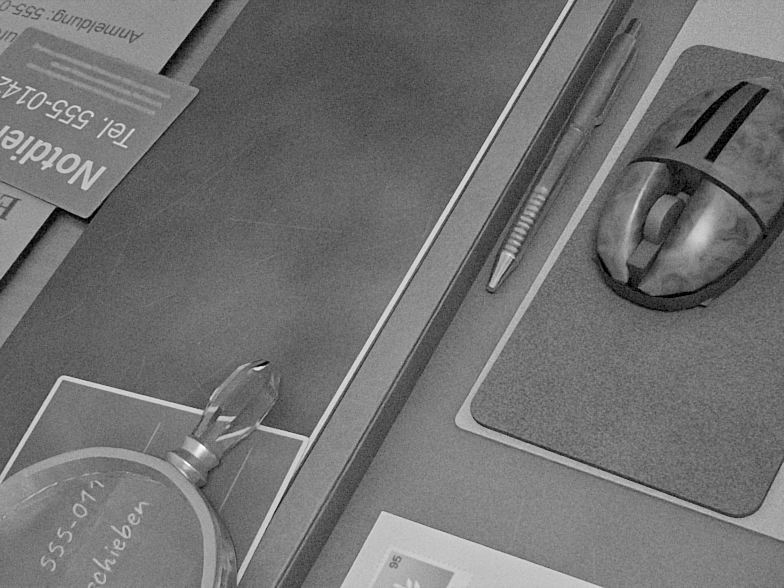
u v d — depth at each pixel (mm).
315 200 617
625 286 571
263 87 660
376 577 533
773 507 511
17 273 661
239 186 631
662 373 547
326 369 568
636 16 655
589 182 610
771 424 525
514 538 530
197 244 619
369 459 558
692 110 570
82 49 703
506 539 530
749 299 556
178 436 566
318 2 683
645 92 627
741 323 551
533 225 596
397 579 531
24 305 649
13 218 654
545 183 603
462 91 631
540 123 611
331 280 591
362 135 631
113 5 718
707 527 515
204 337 591
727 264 547
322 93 650
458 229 591
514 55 635
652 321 560
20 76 703
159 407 576
